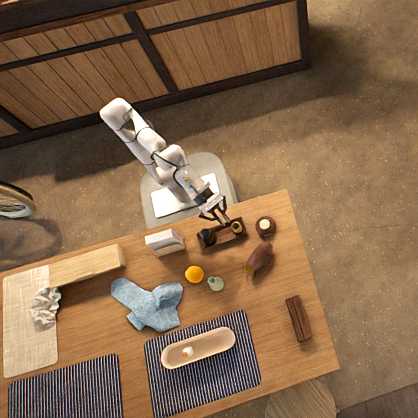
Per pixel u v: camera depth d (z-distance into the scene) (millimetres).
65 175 2685
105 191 2644
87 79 2476
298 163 2718
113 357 1607
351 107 2878
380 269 2458
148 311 1652
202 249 1752
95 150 2753
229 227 1800
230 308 1679
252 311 1675
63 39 2188
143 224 2562
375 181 2670
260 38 2613
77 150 2753
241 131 2807
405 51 3059
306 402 1802
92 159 2728
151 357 1607
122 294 1690
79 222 2566
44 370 1593
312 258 2483
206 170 2371
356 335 2320
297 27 2627
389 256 2487
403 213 2589
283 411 1789
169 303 1678
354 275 2445
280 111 2866
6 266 2464
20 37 2048
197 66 2659
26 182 2667
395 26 3147
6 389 1568
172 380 1577
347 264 2469
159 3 2118
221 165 2382
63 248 2505
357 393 2211
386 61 3025
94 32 2209
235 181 2670
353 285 2423
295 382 1578
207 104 2887
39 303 1681
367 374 2246
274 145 2767
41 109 2573
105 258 1695
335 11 3202
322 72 2988
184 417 1534
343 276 2443
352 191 2644
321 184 2662
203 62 2644
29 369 1592
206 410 1542
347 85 2946
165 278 1724
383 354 2283
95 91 2579
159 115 2854
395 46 3076
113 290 1693
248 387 1569
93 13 2055
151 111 2866
